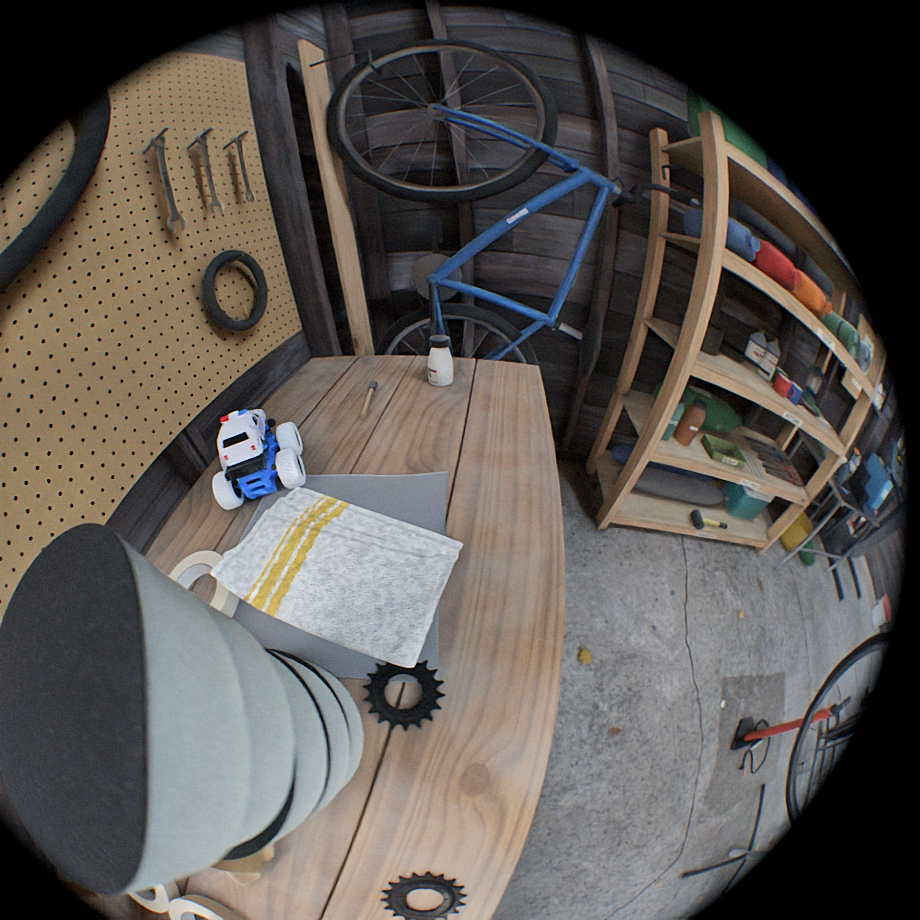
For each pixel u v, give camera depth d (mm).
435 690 247
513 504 380
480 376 607
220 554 377
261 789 77
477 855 133
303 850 143
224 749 63
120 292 235
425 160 693
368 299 1260
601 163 461
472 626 287
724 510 1085
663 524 1136
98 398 264
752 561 965
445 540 346
